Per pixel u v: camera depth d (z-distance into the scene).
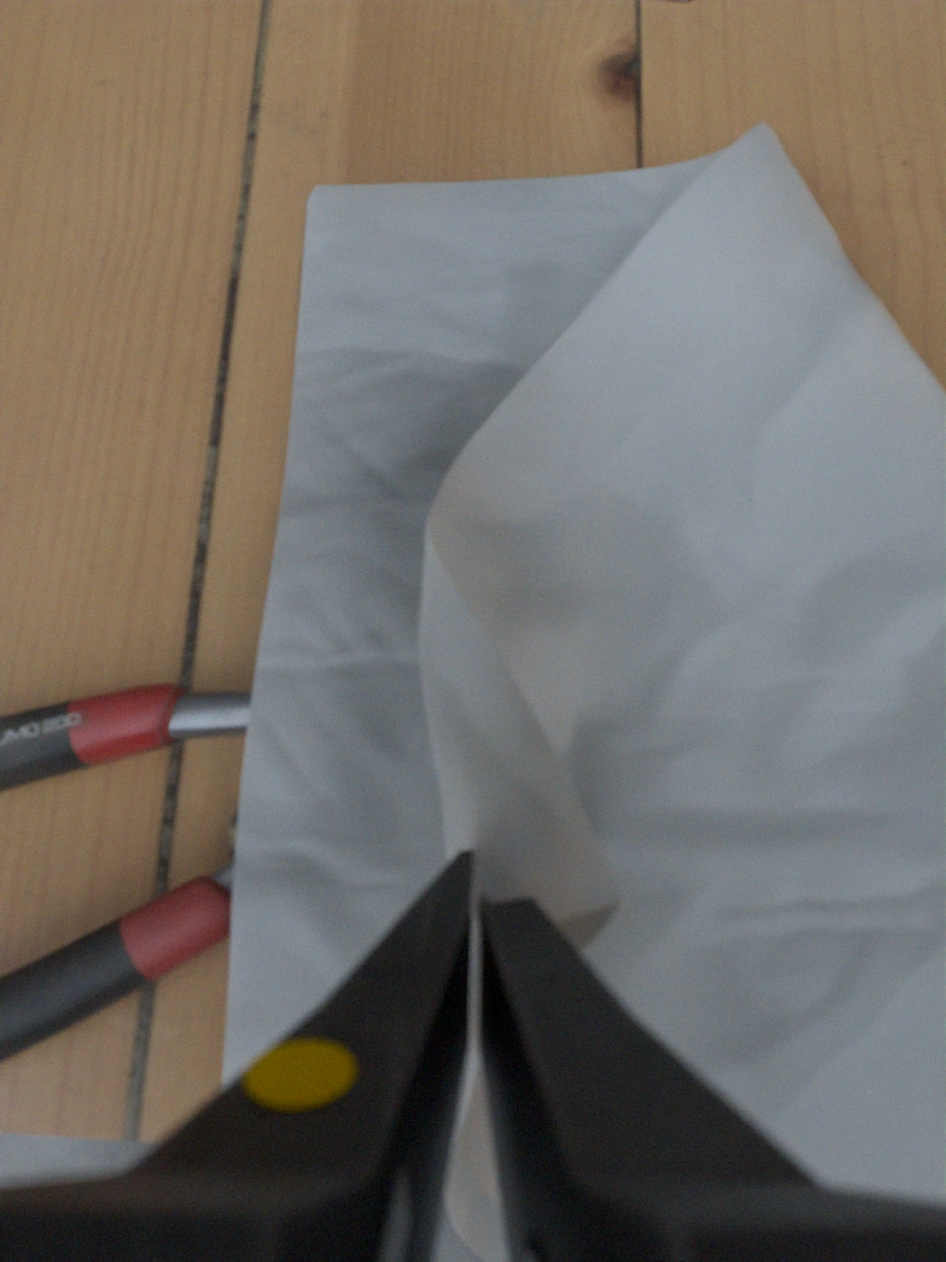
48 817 0.182
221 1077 0.167
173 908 0.163
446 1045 0.096
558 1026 0.084
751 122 0.213
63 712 0.173
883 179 0.206
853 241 0.203
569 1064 0.079
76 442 0.203
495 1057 0.100
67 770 0.177
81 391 0.207
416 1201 0.085
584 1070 0.078
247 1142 0.070
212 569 0.193
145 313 0.211
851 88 0.213
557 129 0.216
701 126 0.213
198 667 0.188
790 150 0.210
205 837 0.179
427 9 0.228
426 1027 0.084
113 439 0.203
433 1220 0.095
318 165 0.218
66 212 0.220
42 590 0.195
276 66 0.227
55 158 0.224
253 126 0.222
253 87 0.225
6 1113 0.168
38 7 0.237
